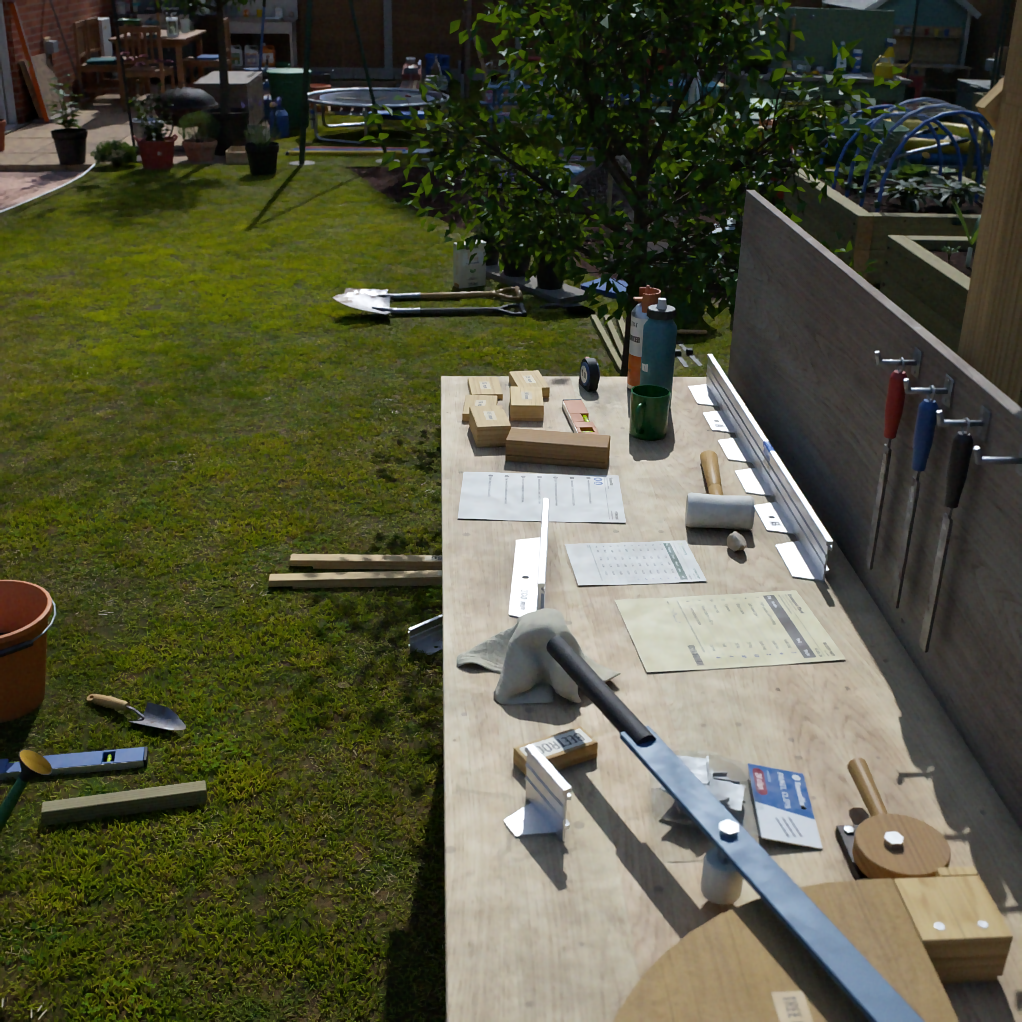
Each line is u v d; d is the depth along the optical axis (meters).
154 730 3.030
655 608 1.897
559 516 2.191
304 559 3.810
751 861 1.239
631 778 1.514
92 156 10.157
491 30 16.597
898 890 1.254
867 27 10.212
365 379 5.430
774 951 1.173
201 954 2.358
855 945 1.181
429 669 3.313
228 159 10.429
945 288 5.796
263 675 3.267
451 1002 1.187
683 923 1.290
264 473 4.465
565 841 1.406
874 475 1.929
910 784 1.512
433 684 3.242
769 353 2.543
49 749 2.945
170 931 2.413
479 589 1.944
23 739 2.980
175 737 3.006
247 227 8.138
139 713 3.062
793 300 2.367
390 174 10.111
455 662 1.748
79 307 6.392
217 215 8.508
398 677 3.274
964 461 1.540
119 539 3.957
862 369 1.981
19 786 2.351
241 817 2.727
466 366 5.630
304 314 6.342
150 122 10.789
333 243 7.758
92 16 15.012
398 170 10.288
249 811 2.759
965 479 1.555
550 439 2.406
